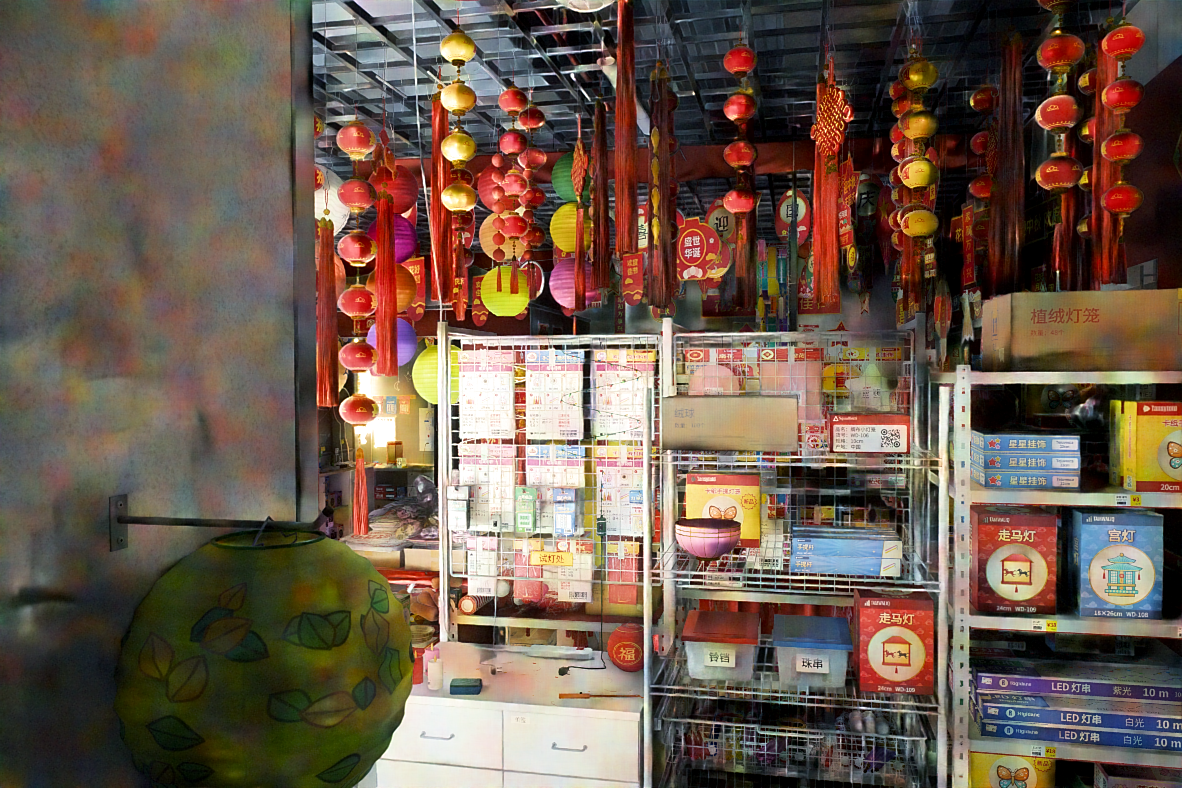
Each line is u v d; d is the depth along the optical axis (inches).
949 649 117.25
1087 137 128.91
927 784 120.65
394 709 24.71
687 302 404.22
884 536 105.82
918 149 126.96
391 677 24.57
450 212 152.06
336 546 25.74
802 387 126.96
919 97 126.68
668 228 138.36
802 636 107.25
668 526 128.13
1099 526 97.83
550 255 413.79
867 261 295.78
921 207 126.33
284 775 22.49
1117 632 96.01
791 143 210.97
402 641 25.35
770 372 127.79
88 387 25.92
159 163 28.80
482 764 112.75
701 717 141.66
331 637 23.15
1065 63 102.30
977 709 103.20
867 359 125.00
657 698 122.76
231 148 32.46
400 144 356.05
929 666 102.87
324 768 23.00
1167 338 97.49
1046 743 98.36
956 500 99.28
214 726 21.85
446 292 150.56
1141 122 142.43
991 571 100.33
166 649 22.49
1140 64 143.06
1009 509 103.91
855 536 105.06
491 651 132.16
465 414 137.86
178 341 29.69
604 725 109.24
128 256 27.47
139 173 27.92
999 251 127.23
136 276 27.80
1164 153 133.44
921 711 100.86
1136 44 117.05
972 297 194.50
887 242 195.98
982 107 142.65
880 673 103.90
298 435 36.75
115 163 26.94
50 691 24.62
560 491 131.62
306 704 22.49
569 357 134.10
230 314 32.41
